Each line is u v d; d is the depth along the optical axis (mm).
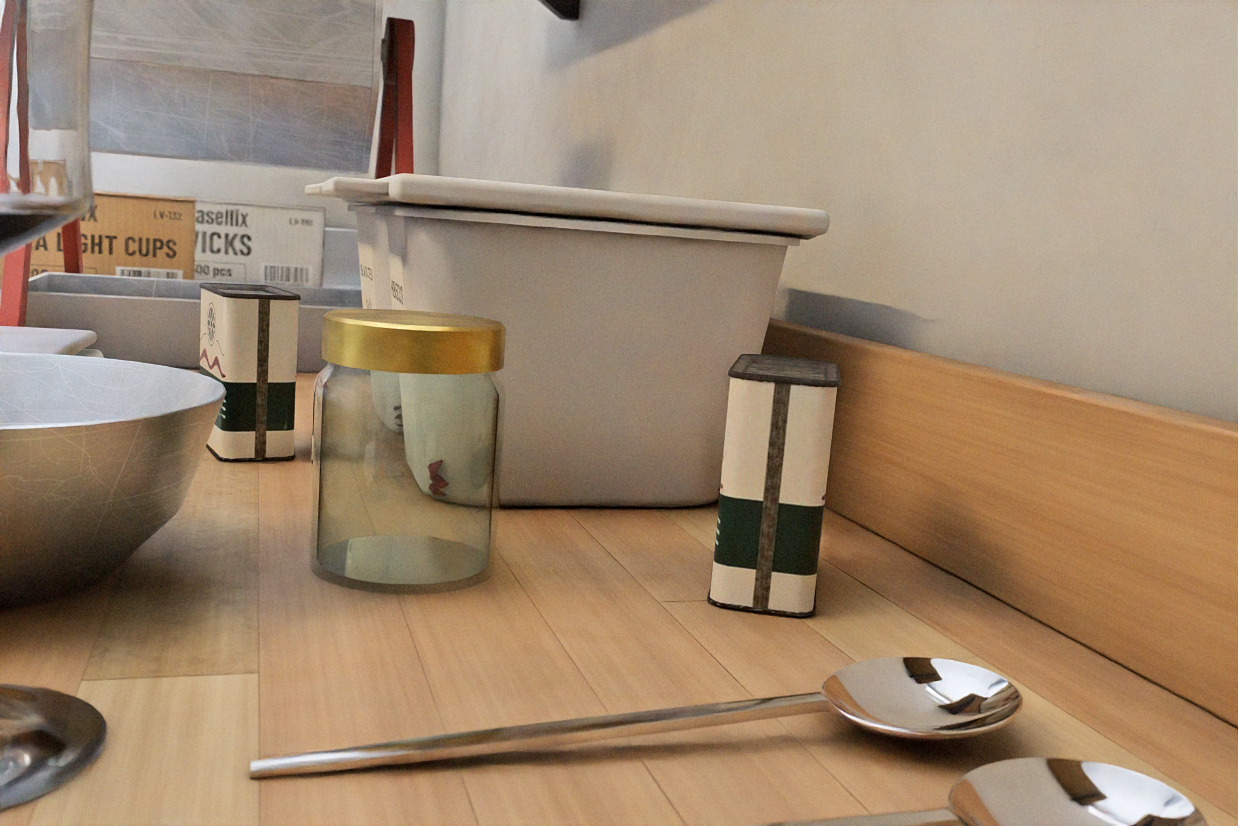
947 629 379
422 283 463
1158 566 342
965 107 479
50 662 297
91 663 298
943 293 491
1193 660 329
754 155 682
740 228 478
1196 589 328
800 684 321
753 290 493
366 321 362
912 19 520
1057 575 385
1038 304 431
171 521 434
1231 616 316
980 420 427
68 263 984
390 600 365
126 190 1756
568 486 495
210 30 791
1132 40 388
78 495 314
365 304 670
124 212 1234
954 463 443
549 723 268
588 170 1023
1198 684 327
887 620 383
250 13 796
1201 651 326
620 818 241
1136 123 385
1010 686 299
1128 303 387
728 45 724
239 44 798
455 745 256
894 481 483
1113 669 353
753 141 684
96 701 276
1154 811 243
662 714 273
